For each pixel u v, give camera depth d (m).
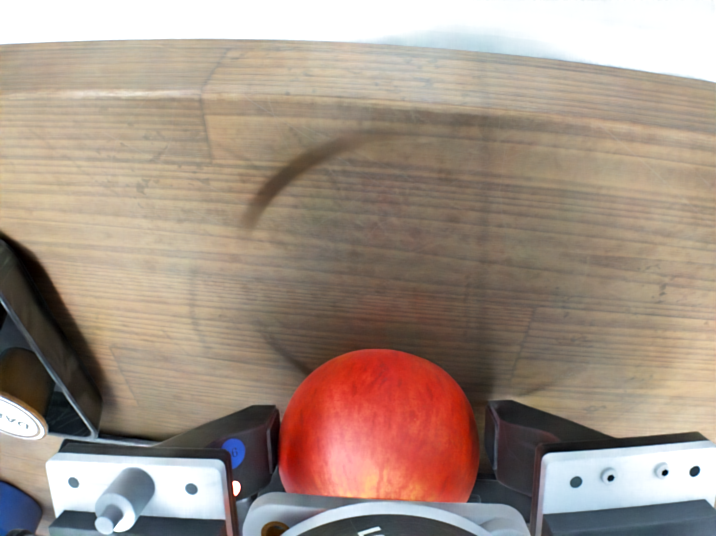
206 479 0.125
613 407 0.227
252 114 0.149
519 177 0.154
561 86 0.151
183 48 0.165
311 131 0.151
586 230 0.164
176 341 0.225
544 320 0.194
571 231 0.165
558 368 0.212
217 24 0.180
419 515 0.096
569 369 0.211
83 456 0.128
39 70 0.159
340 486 0.172
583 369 0.211
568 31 0.172
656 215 0.157
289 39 0.181
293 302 0.201
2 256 0.185
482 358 0.212
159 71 0.155
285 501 0.108
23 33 0.186
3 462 0.353
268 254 0.185
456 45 0.177
